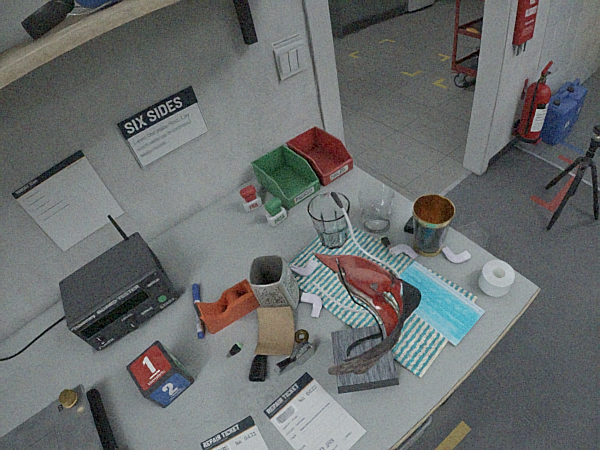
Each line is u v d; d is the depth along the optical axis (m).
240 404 0.586
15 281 0.717
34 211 0.671
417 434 0.628
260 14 0.760
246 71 0.824
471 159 2.075
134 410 0.600
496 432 1.157
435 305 0.646
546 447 1.072
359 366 0.421
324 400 0.568
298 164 0.952
